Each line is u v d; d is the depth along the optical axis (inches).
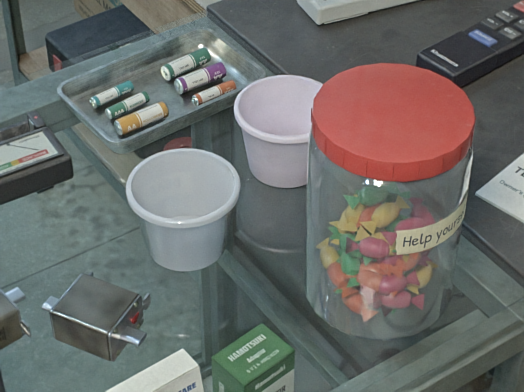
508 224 37.06
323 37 44.78
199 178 36.34
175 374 29.71
